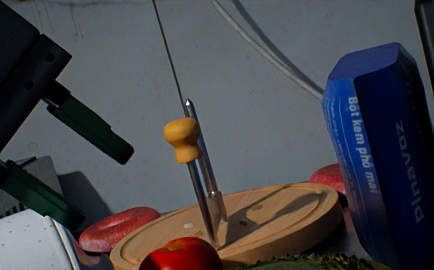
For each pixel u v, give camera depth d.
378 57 0.655
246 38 0.895
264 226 0.721
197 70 0.961
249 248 0.669
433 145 0.623
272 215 0.749
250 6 0.935
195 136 0.664
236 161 0.975
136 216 0.878
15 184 0.433
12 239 0.528
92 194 1.017
